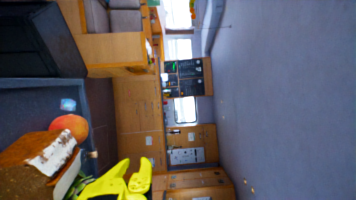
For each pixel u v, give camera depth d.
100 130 3.171
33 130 0.466
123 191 0.168
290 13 1.440
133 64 2.158
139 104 3.902
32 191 0.367
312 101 1.271
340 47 1.044
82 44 2.154
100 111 3.226
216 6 3.153
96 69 2.248
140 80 3.903
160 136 3.906
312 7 1.225
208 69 4.226
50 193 0.372
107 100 3.569
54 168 0.373
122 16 2.600
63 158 0.405
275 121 1.760
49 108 0.523
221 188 3.200
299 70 1.373
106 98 3.529
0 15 1.328
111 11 2.590
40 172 0.353
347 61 1.010
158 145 3.905
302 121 1.388
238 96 2.712
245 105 2.473
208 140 4.222
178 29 4.263
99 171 3.050
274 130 1.795
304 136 1.384
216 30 3.658
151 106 3.905
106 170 3.313
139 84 3.903
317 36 1.193
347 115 1.035
